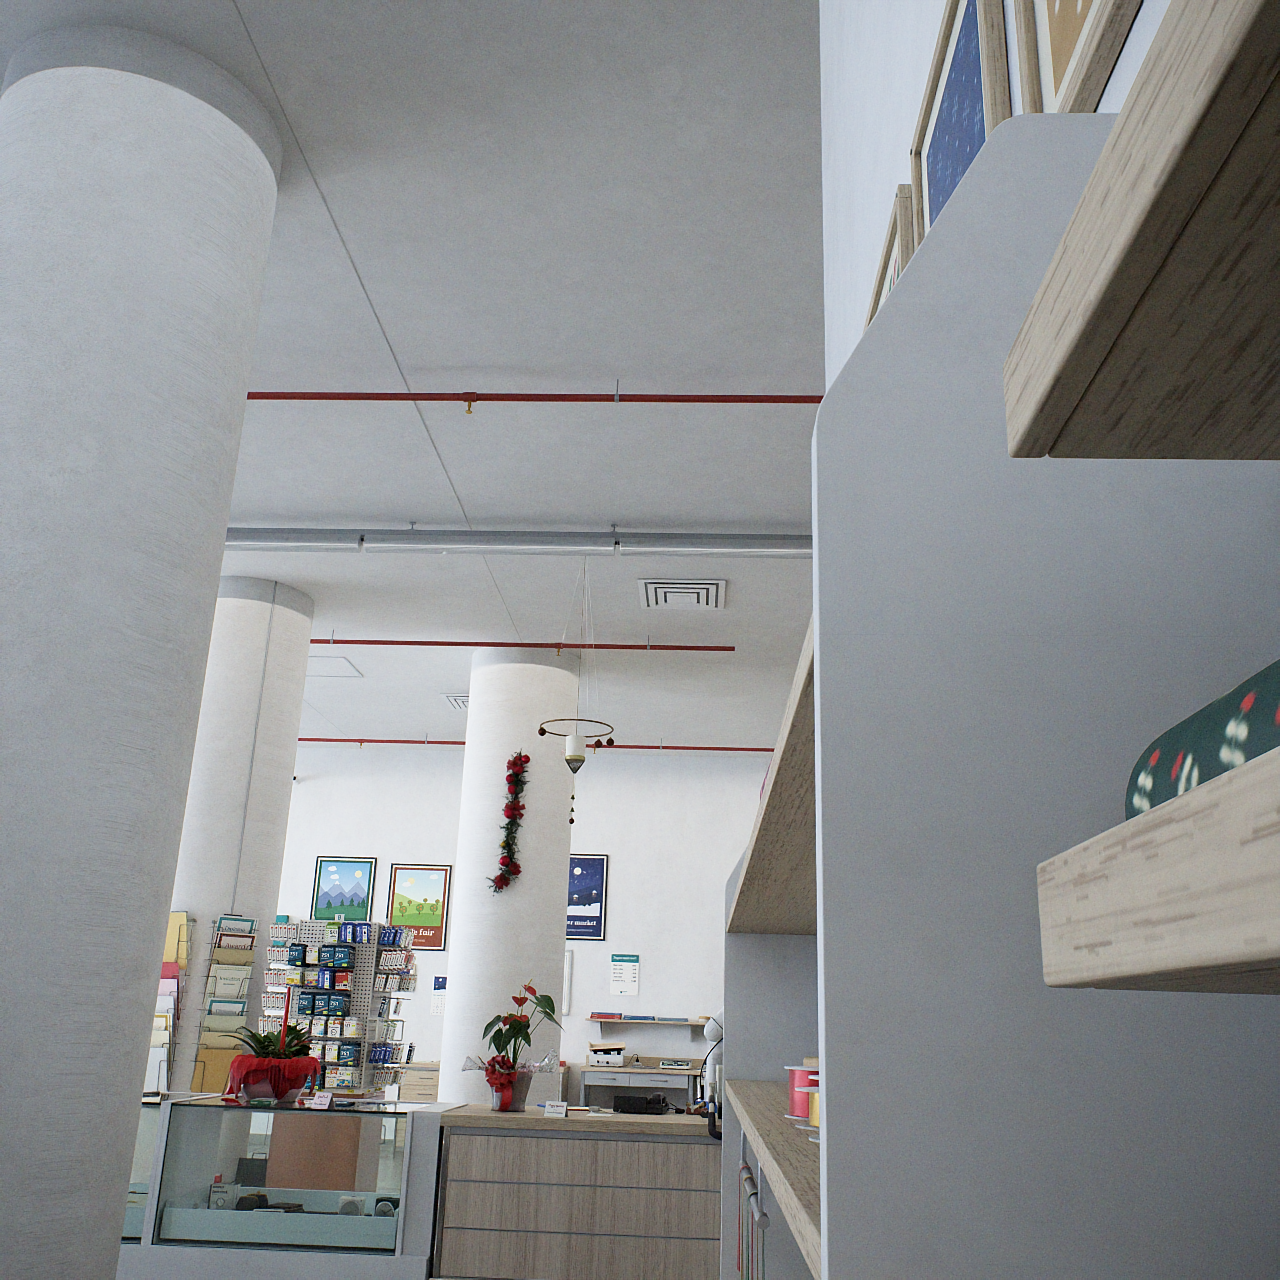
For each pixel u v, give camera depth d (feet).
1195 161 0.821
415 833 44.081
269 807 26.951
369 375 18.975
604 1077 39.237
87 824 10.397
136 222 11.894
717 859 43.291
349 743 44.340
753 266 15.947
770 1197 5.984
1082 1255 1.227
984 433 1.515
